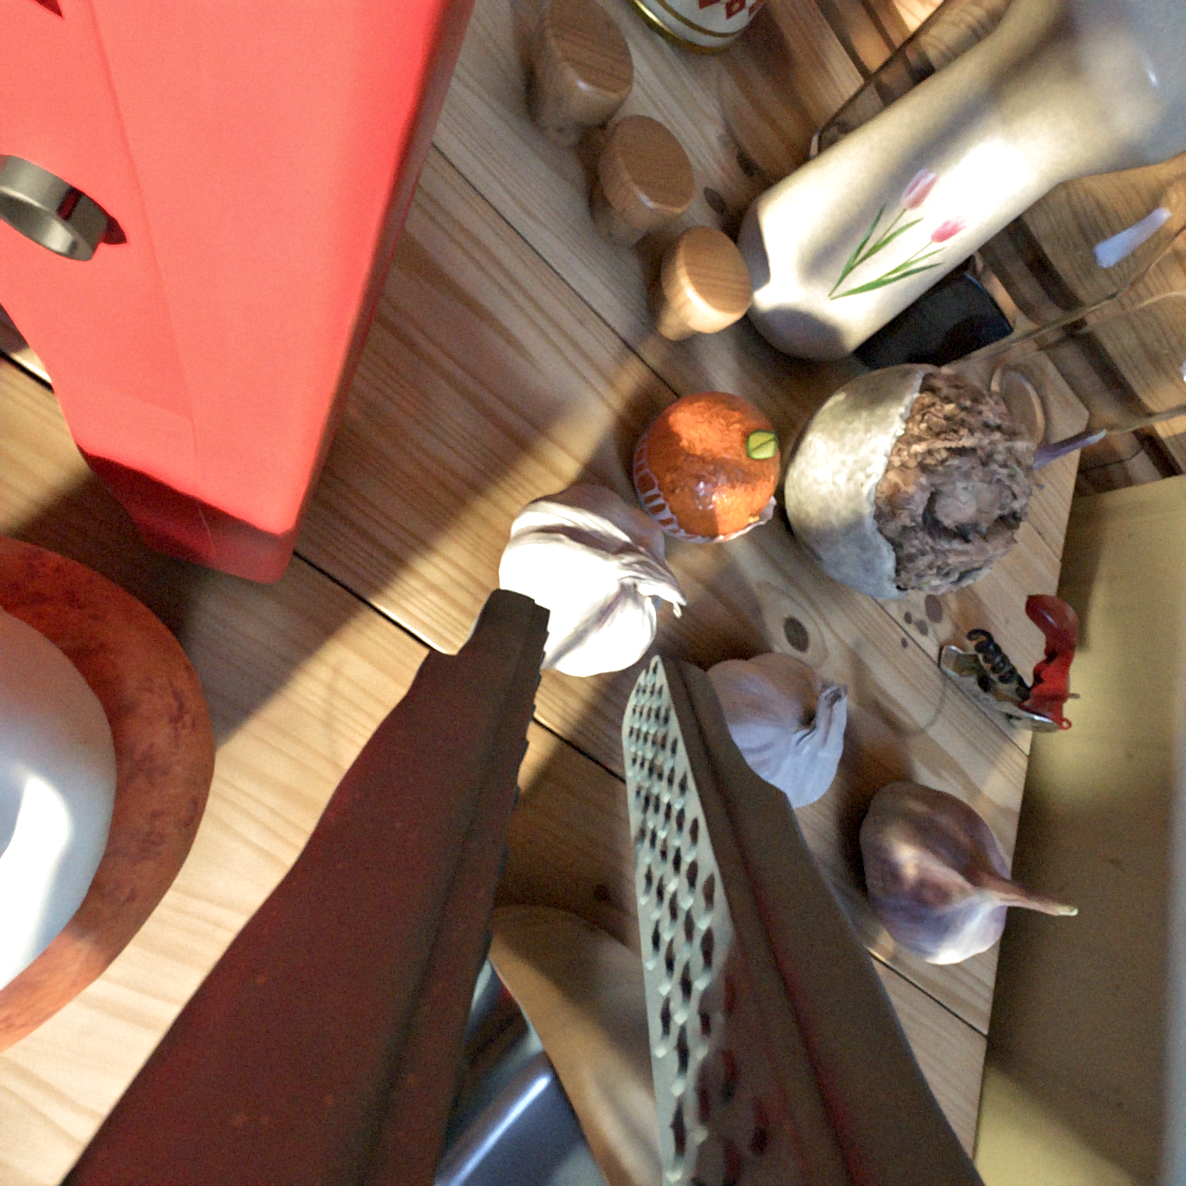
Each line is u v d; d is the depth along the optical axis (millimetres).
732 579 219
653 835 74
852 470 183
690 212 238
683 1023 51
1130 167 164
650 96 236
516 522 155
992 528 186
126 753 85
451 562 166
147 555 132
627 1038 97
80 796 72
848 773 234
